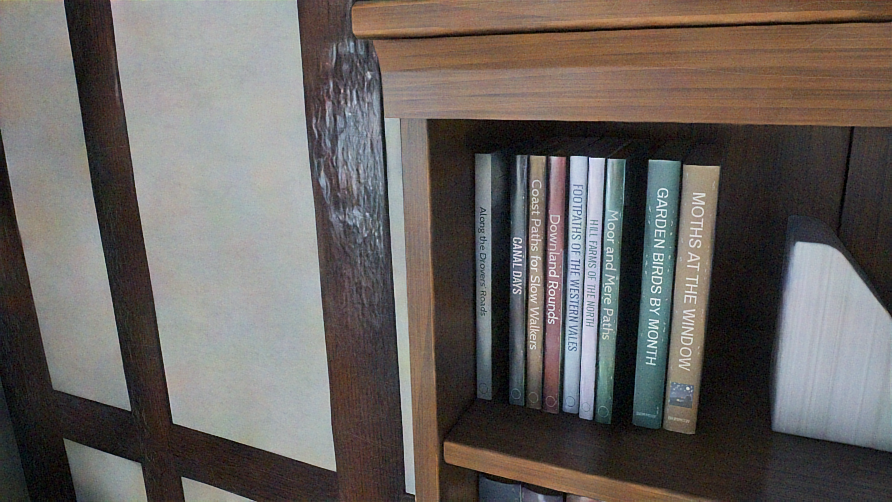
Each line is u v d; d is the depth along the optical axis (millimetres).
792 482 382
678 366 428
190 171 892
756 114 301
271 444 964
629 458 411
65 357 1132
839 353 405
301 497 960
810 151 551
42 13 938
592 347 443
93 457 1177
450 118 367
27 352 1172
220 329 947
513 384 477
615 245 417
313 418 913
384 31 351
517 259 450
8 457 1267
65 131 981
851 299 394
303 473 945
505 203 478
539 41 327
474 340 483
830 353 407
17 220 1091
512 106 350
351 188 782
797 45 283
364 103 745
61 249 1059
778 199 571
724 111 307
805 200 563
